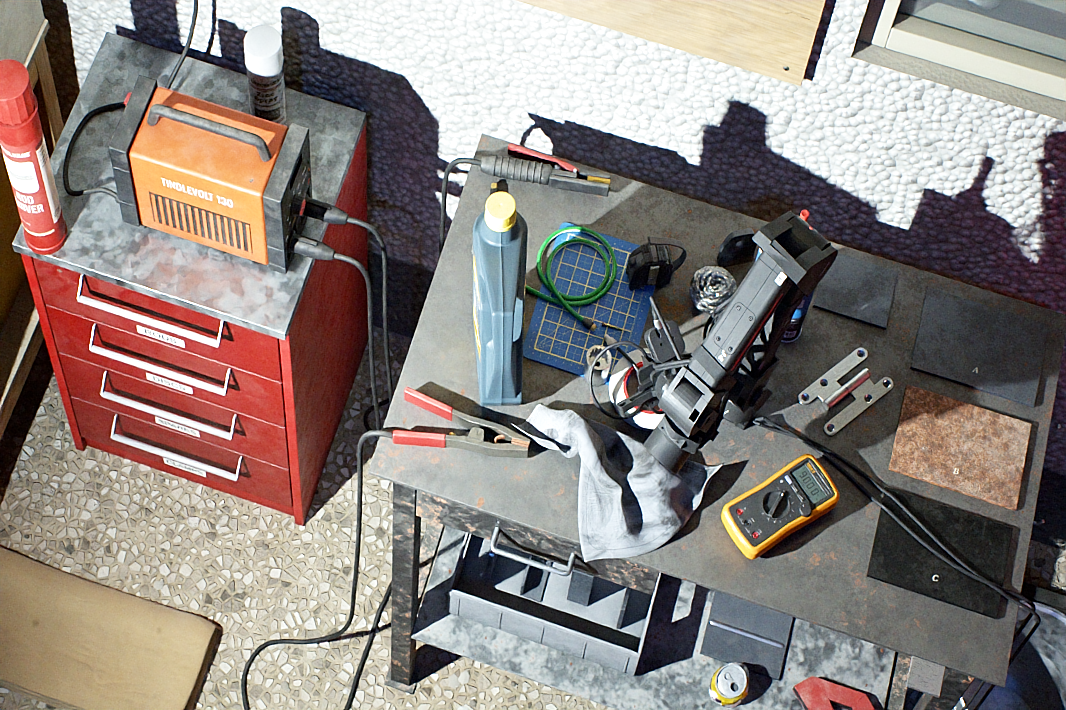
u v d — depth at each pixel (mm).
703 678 3470
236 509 3851
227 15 3339
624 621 3499
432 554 3567
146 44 3427
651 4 2932
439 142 3433
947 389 3008
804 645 3500
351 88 3390
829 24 2870
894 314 3063
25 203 3124
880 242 3246
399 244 3745
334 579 3793
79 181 3305
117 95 3380
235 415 3523
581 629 3491
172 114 3065
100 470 3881
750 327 2638
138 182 3144
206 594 3774
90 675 3684
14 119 2939
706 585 2864
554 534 2894
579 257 3092
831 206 3211
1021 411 2995
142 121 3113
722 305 2794
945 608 2856
